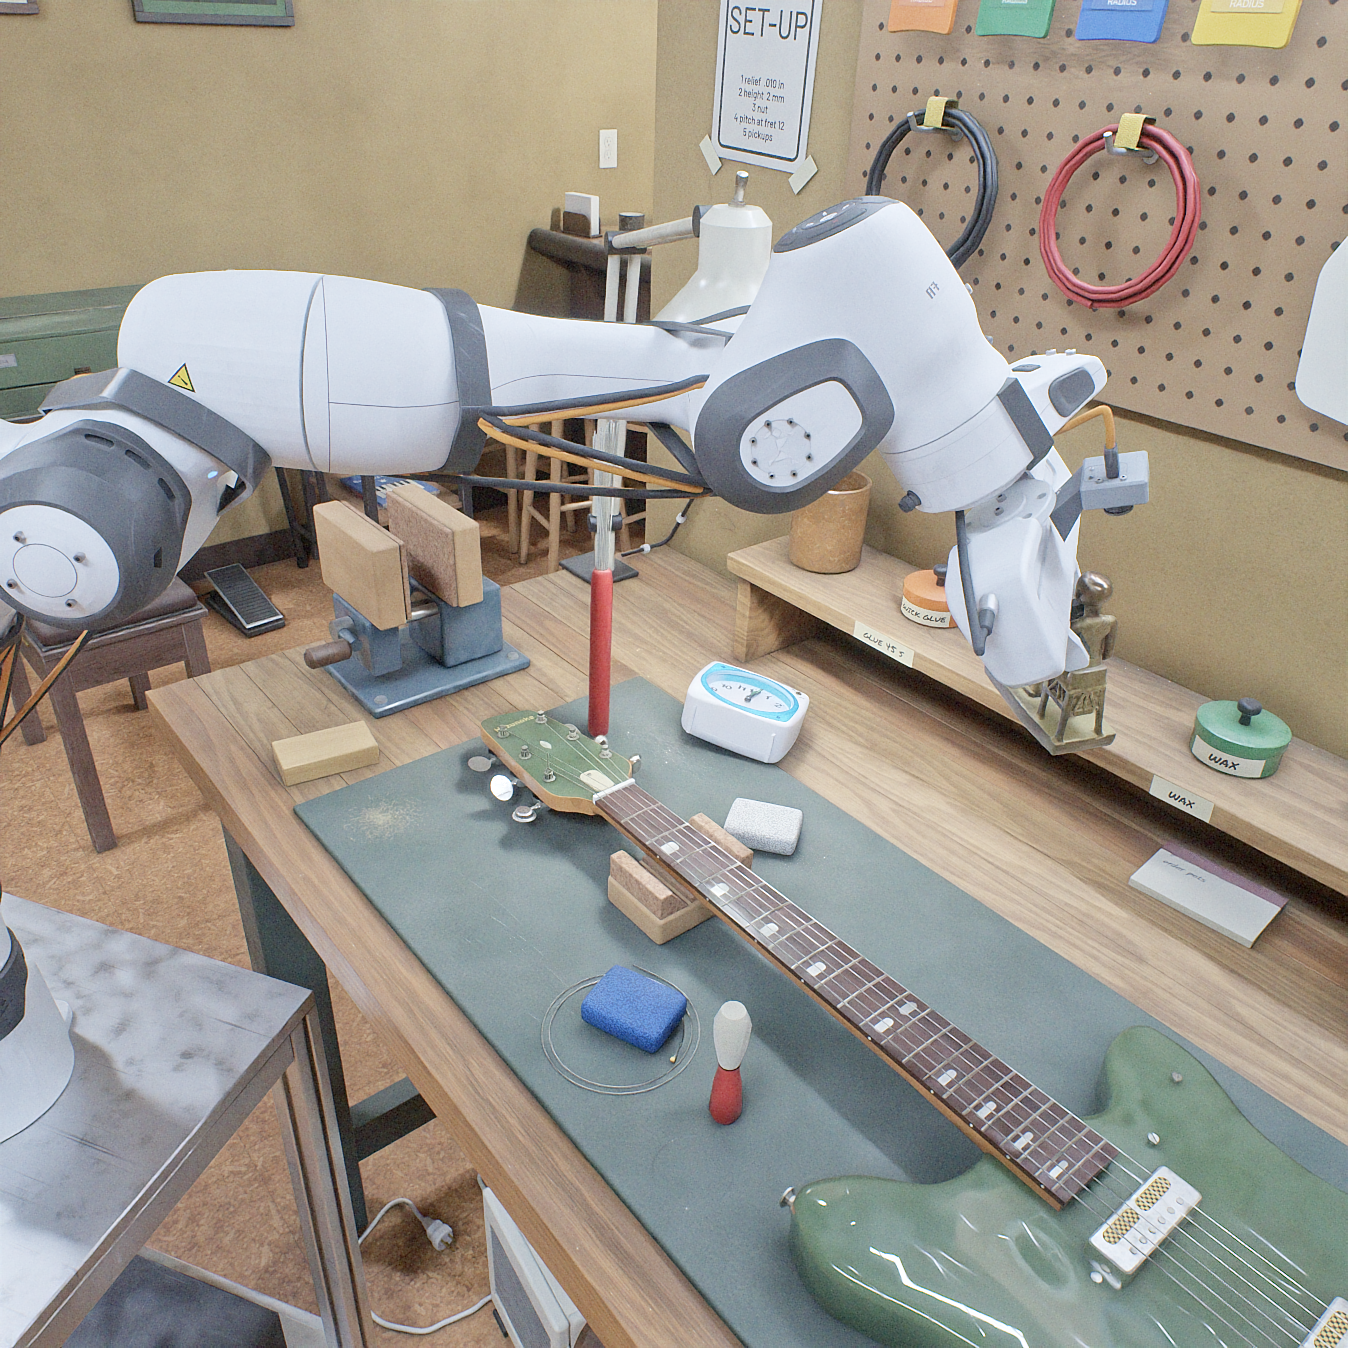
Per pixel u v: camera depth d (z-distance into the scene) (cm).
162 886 224.5
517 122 348.8
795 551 119.5
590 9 348.6
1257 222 82.9
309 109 309.2
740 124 122.5
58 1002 102.9
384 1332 150.2
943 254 61.4
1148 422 96.4
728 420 61.7
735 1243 66.3
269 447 61.9
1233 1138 68.6
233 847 126.0
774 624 128.5
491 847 97.1
